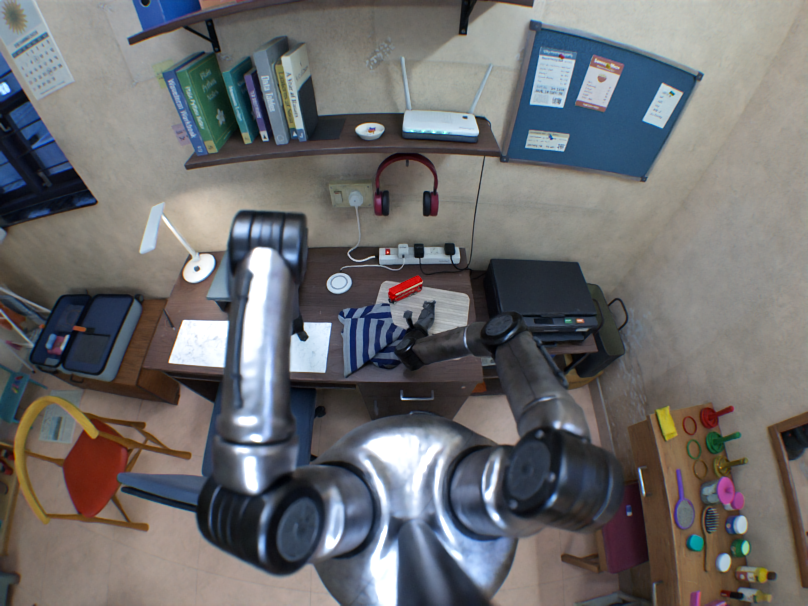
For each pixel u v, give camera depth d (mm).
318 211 1081
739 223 708
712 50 487
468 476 390
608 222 1092
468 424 1576
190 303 1068
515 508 288
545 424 346
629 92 648
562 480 258
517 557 1196
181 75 500
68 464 926
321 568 376
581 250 1238
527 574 1145
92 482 906
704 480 673
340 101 744
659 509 684
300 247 347
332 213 1091
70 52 460
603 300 1375
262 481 259
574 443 290
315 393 1213
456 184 987
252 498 254
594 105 700
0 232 876
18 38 356
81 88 558
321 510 310
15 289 1406
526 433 349
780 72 425
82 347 1196
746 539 534
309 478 366
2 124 634
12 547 868
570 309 1058
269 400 286
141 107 666
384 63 659
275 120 629
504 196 1022
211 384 1341
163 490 579
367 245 1236
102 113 646
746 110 587
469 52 630
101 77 553
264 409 281
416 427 488
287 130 673
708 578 503
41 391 1504
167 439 1454
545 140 814
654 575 615
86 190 964
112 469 953
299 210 1073
